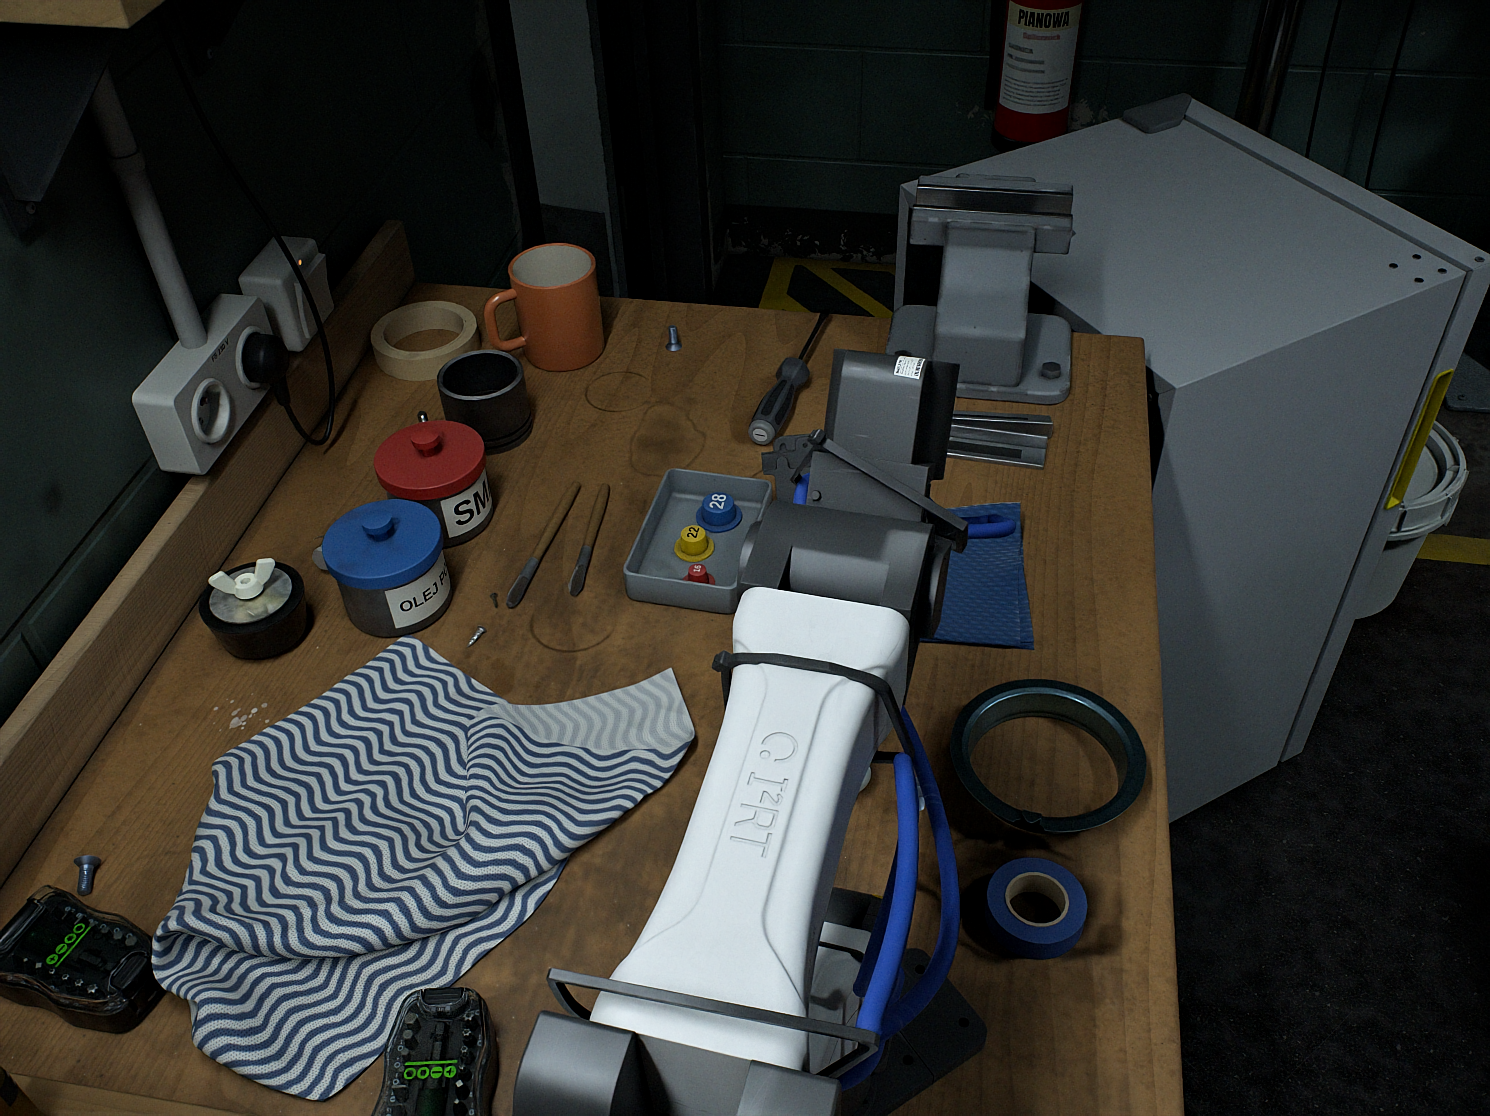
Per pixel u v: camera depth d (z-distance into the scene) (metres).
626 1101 0.389
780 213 3.049
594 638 1.004
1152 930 0.813
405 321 1.299
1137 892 0.832
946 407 0.589
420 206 1.437
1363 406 1.483
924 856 0.855
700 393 1.226
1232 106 2.703
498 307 1.341
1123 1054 0.756
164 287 0.983
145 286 0.982
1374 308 1.376
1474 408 2.620
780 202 3.030
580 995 0.791
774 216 3.057
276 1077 0.748
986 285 1.198
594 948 0.814
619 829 0.877
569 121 2.657
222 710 0.962
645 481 1.136
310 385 1.183
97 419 0.944
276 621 0.966
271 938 0.786
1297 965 1.774
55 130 0.797
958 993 0.774
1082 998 0.781
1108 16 2.628
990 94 2.655
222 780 0.890
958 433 1.158
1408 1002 1.732
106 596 0.950
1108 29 2.644
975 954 0.803
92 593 0.958
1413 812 1.946
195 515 1.027
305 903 0.811
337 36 1.223
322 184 1.224
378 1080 0.757
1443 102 2.626
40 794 0.884
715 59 2.798
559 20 2.519
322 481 1.148
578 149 2.694
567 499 1.108
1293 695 1.868
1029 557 1.055
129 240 0.959
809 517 0.533
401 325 1.298
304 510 1.121
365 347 1.281
